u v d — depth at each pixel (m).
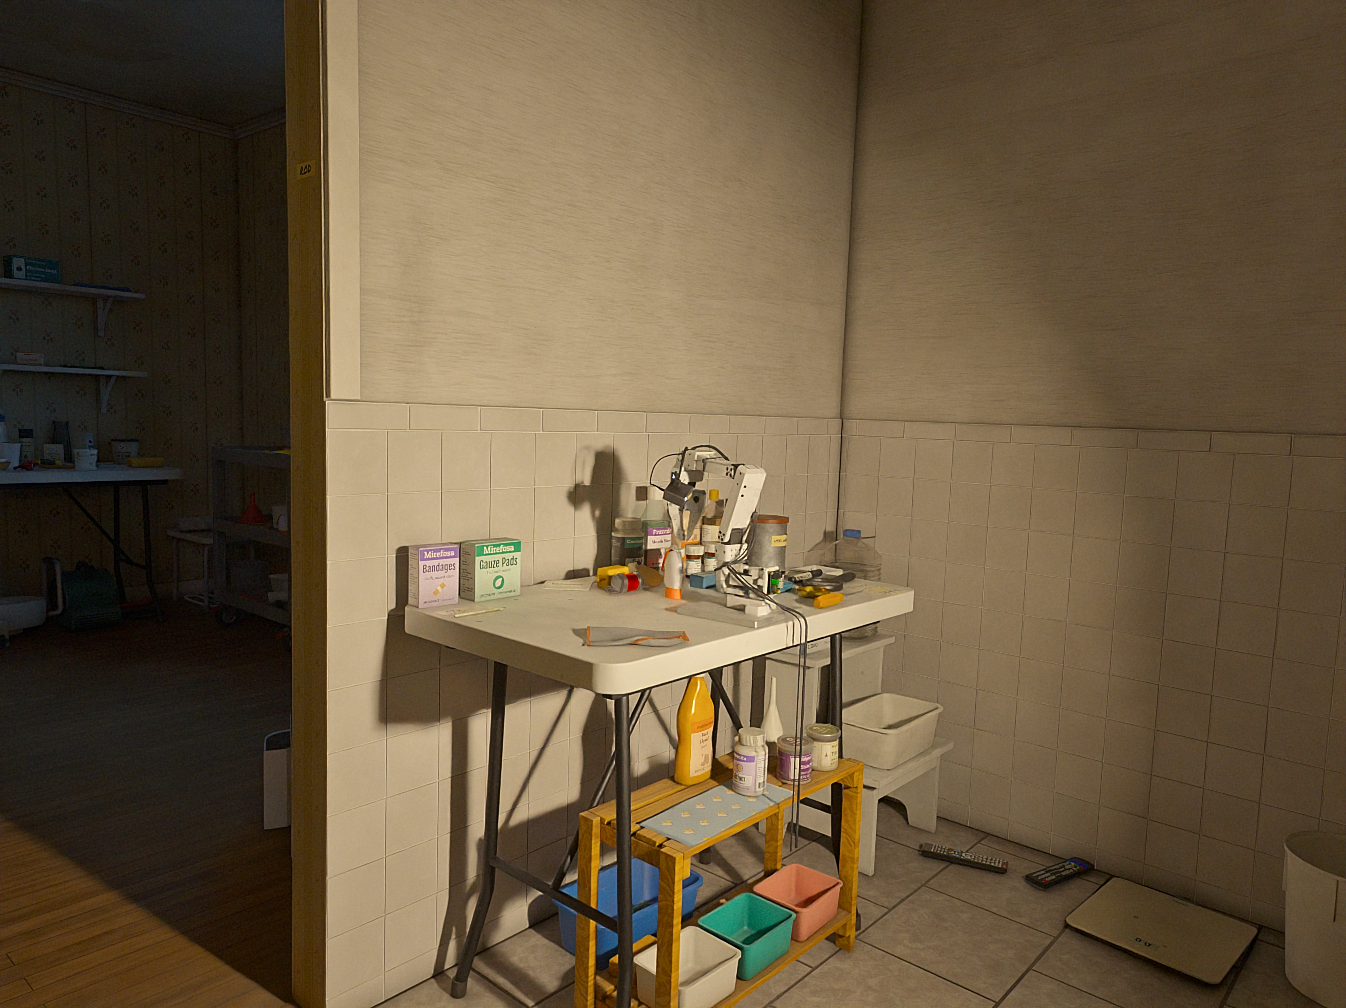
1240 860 2.132
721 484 2.338
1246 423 2.084
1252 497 2.076
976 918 2.087
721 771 1.835
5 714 3.190
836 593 1.786
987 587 2.482
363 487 1.597
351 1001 1.676
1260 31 2.032
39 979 1.769
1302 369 2.012
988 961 1.923
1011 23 2.374
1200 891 2.190
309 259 1.543
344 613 1.592
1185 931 2.026
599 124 1.936
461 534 1.758
